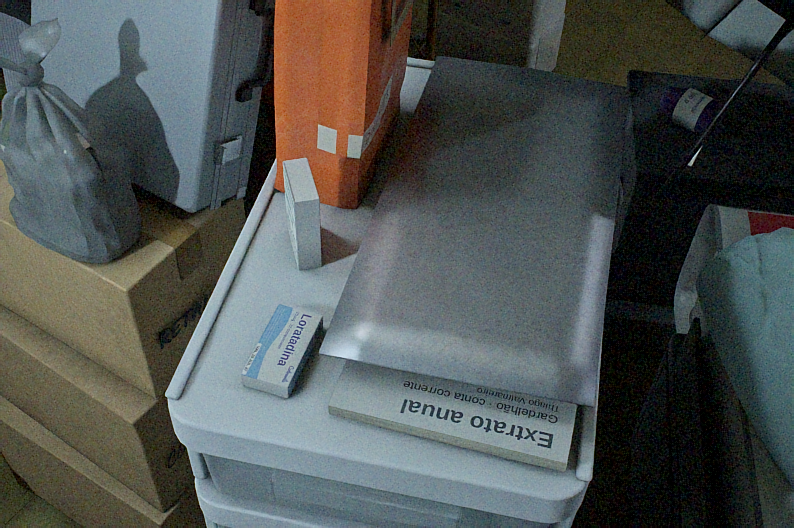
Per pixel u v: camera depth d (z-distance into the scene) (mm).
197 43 1144
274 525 921
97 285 1239
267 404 812
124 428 1397
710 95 2117
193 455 902
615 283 2170
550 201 944
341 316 832
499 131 1031
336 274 923
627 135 2115
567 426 783
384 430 798
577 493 764
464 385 813
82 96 1280
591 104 1079
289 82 889
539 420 787
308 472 810
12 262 1349
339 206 987
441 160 992
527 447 769
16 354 1486
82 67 1261
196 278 1337
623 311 2152
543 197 948
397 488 797
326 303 896
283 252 941
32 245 1276
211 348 853
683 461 1432
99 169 1146
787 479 1145
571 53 3094
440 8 2778
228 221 1352
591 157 998
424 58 2410
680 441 1470
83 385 1398
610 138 1026
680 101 1981
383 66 915
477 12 2708
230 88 1193
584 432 796
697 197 1949
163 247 1258
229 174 1278
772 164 1953
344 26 828
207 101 1169
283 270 924
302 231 886
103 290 1238
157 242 1265
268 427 796
